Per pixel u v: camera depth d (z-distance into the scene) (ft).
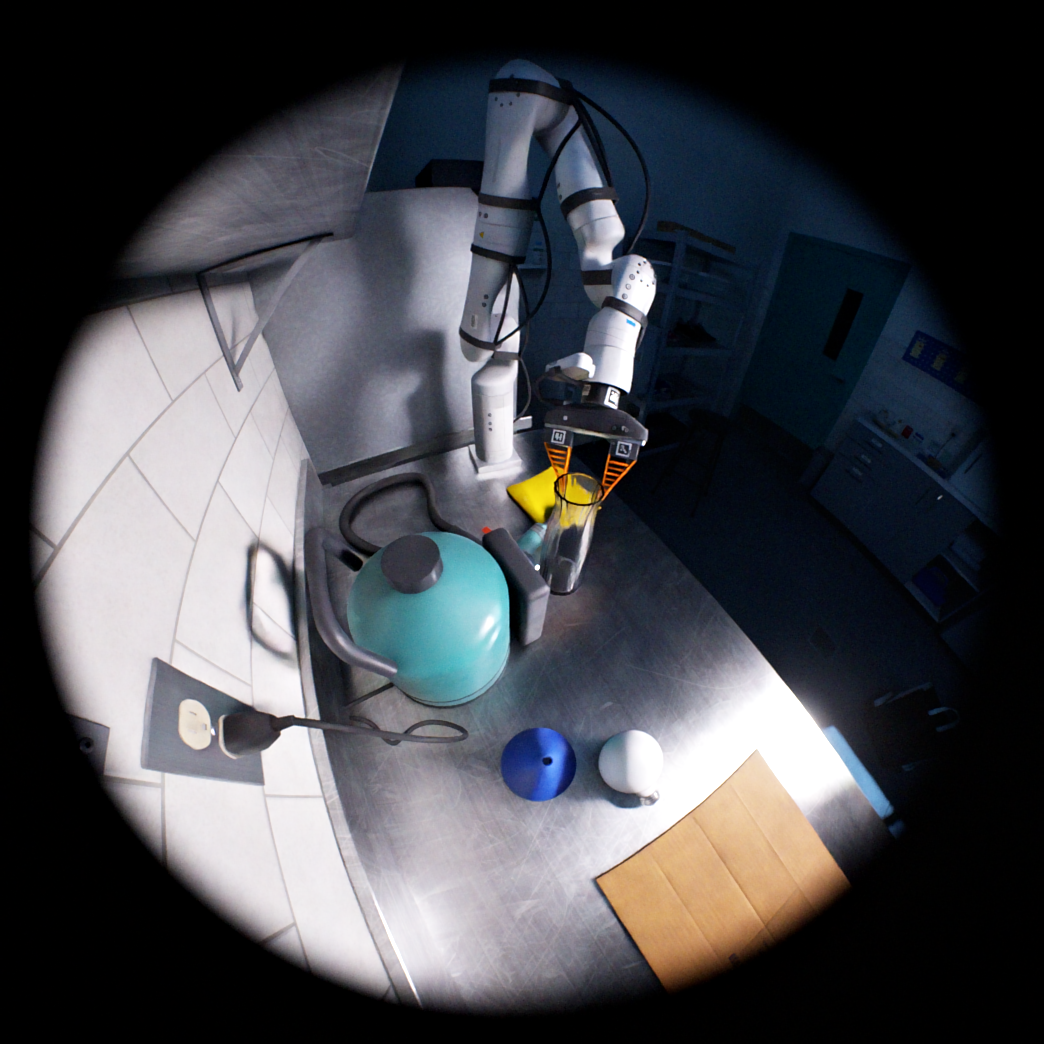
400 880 0.736
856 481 5.394
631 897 0.725
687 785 1.038
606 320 1.168
